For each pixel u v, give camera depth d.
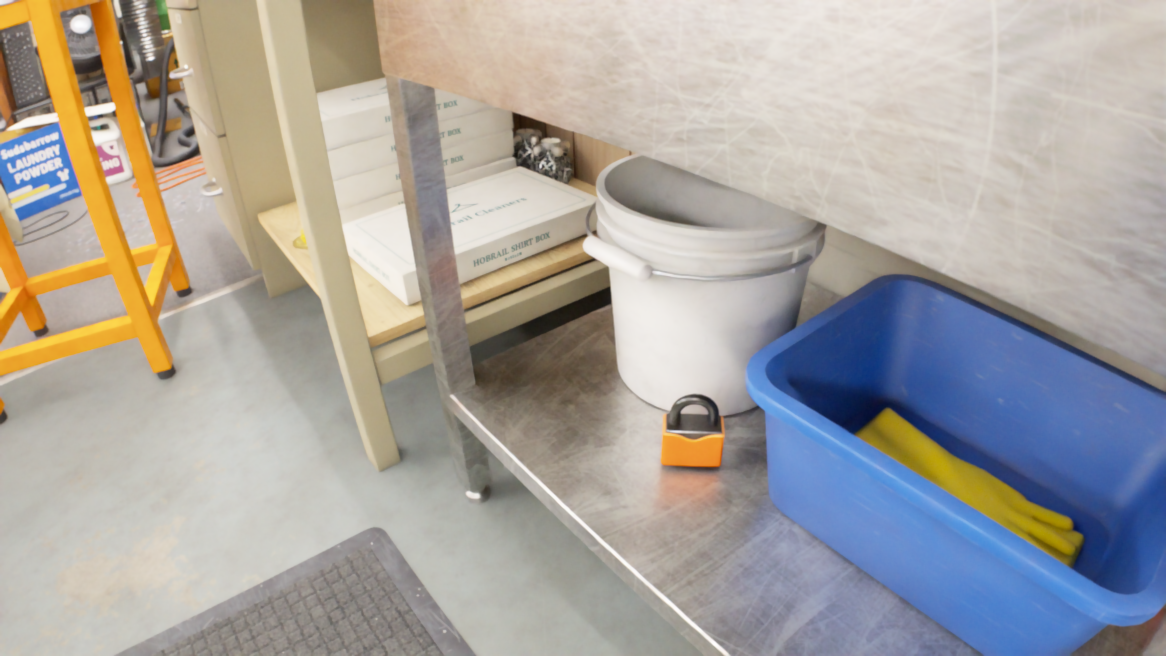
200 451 0.975
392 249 0.983
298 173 0.689
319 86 1.255
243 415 1.052
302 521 0.862
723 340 0.668
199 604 0.736
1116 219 0.169
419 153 0.620
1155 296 0.166
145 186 1.247
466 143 1.239
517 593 0.772
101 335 1.041
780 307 0.667
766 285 0.637
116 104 1.138
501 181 1.206
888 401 0.739
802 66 0.240
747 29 0.253
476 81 0.435
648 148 0.328
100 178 0.923
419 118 0.603
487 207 1.104
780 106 0.256
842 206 0.252
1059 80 0.168
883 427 0.673
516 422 0.735
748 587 0.545
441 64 0.465
